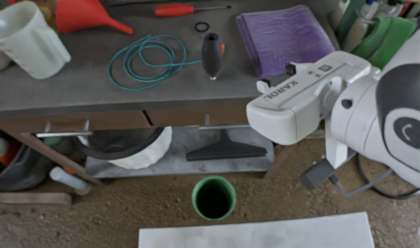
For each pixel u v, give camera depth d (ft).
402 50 0.550
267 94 1.114
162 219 3.887
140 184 4.154
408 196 3.879
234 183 4.136
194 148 3.810
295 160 4.306
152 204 3.998
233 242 1.229
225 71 1.726
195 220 3.875
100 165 3.706
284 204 3.962
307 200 3.981
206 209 3.934
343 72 1.089
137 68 1.754
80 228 3.821
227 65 1.751
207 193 4.030
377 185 4.055
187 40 1.872
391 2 2.160
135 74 1.729
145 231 1.259
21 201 3.695
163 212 3.937
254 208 3.947
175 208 3.965
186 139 3.883
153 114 1.931
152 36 1.901
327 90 1.022
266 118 0.993
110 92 1.661
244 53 1.801
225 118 2.044
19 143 4.199
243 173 4.213
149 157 3.325
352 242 1.207
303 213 3.889
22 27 1.873
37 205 3.985
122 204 4.002
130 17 2.015
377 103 0.607
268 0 2.085
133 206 3.986
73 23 1.756
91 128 2.104
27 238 3.725
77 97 1.649
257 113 1.026
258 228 1.257
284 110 0.989
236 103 1.703
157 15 1.955
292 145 2.758
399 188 4.011
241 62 1.762
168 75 1.696
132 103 1.646
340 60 1.173
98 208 3.974
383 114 0.573
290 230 1.248
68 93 1.666
